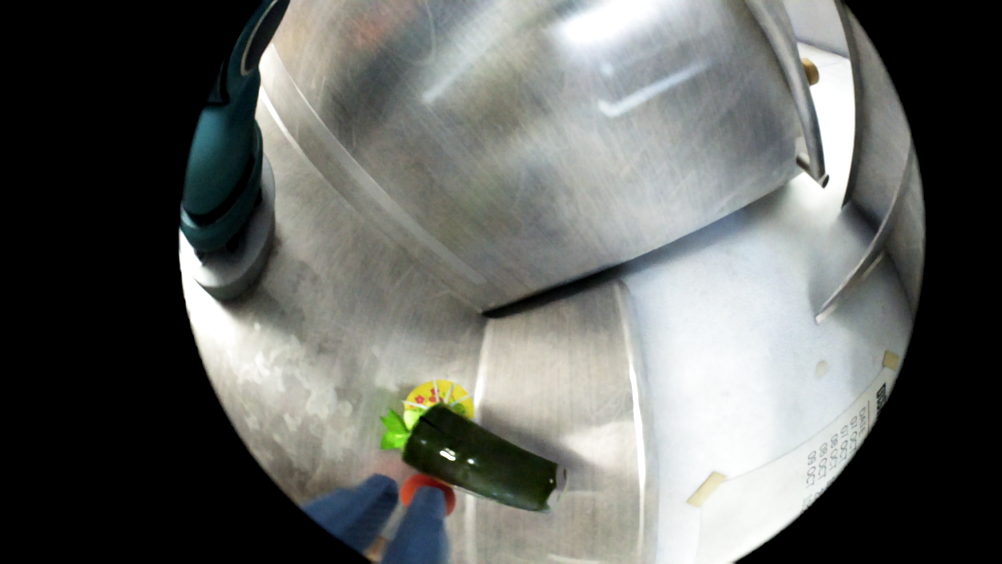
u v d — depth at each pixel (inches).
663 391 7.87
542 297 15.99
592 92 5.86
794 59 2.72
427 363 9.12
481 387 10.82
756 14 2.47
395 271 9.85
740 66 4.49
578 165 7.50
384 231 9.53
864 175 3.24
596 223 9.17
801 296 6.02
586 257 10.50
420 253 10.51
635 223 9.14
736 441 4.36
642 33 4.49
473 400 10.10
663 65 5.08
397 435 4.83
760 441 3.62
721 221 11.37
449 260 10.61
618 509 3.73
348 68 4.38
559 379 9.16
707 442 5.12
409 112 5.99
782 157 6.38
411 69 5.03
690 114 6.01
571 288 15.06
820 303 5.05
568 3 4.04
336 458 2.65
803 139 6.07
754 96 5.06
